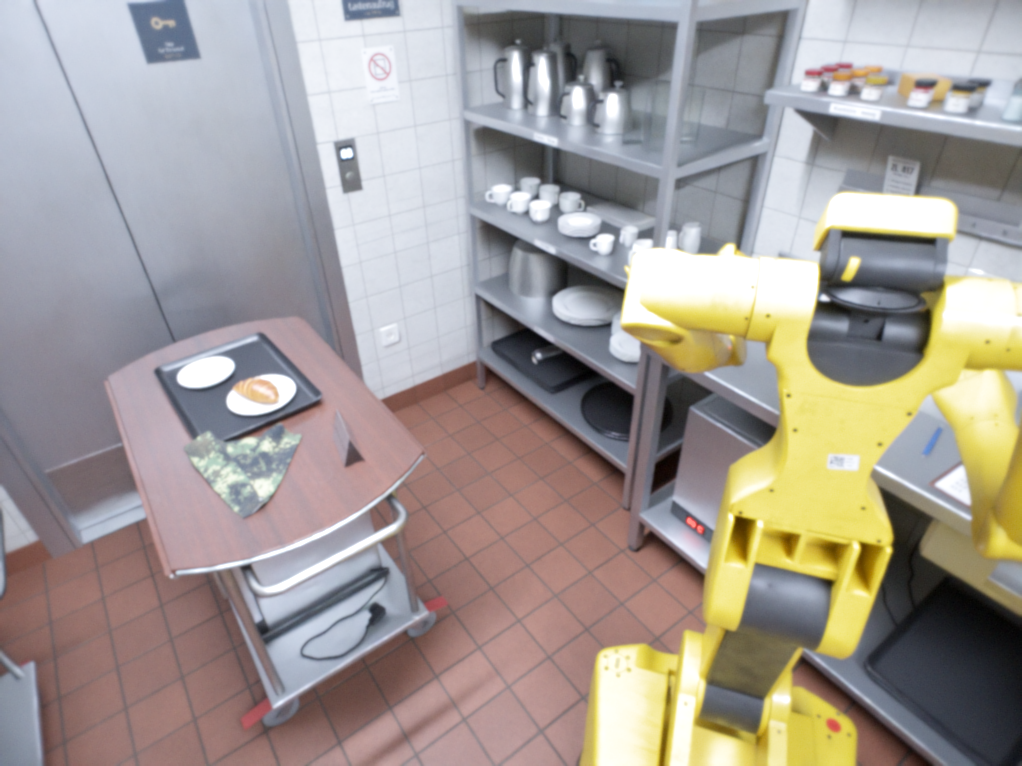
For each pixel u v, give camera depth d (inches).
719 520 36.92
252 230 83.98
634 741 49.52
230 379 66.70
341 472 54.47
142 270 78.26
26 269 71.13
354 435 58.31
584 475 95.54
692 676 46.30
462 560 82.98
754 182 71.79
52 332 75.58
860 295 26.45
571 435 103.47
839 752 48.45
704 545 74.02
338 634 67.87
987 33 51.32
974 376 39.45
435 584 79.92
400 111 85.48
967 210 56.54
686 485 73.62
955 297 25.39
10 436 75.08
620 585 78.95
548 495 92.29
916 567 70.61
